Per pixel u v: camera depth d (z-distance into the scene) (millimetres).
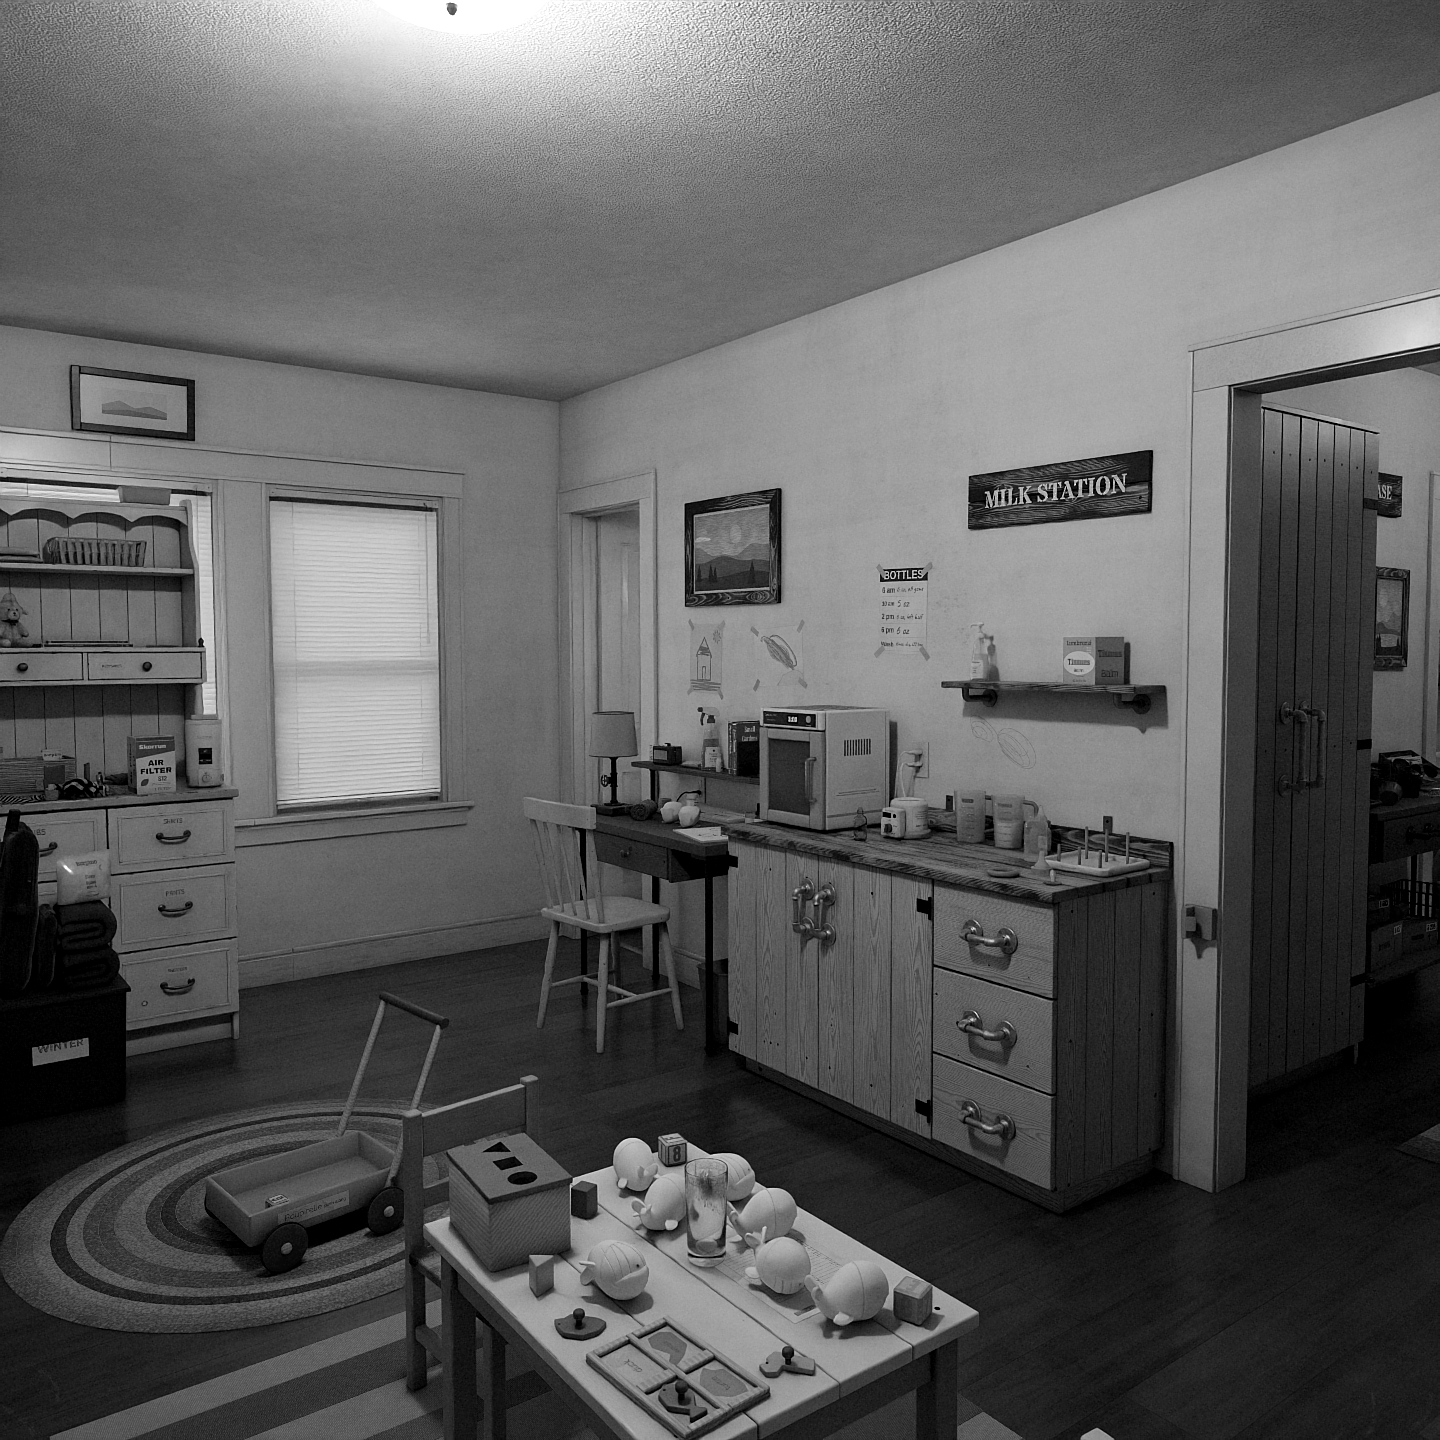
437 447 5260
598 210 3164
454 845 5388
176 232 3319
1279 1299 2512
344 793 5091
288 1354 2323
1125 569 3157
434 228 3294
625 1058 4006
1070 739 3319
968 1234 2795
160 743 4029
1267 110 2588
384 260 3563
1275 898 3528
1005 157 2831
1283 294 2787
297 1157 2950
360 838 5123
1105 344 3182
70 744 4331
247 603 4783
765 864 3683
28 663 3987
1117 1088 2982
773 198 3084
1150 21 2218
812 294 3921
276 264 3597
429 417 5232
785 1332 1569
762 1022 3724
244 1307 2491
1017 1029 2900
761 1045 3732
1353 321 2646
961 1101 3057
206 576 4720
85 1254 2712
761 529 4391
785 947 3619
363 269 3647
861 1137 3352
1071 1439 2070
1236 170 2869
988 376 3510
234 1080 3814
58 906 3667
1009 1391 2205
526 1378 2244
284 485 4869
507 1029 4316
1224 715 2944
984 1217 2879
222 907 4155
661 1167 2070
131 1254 2711
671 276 3726
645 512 5012
